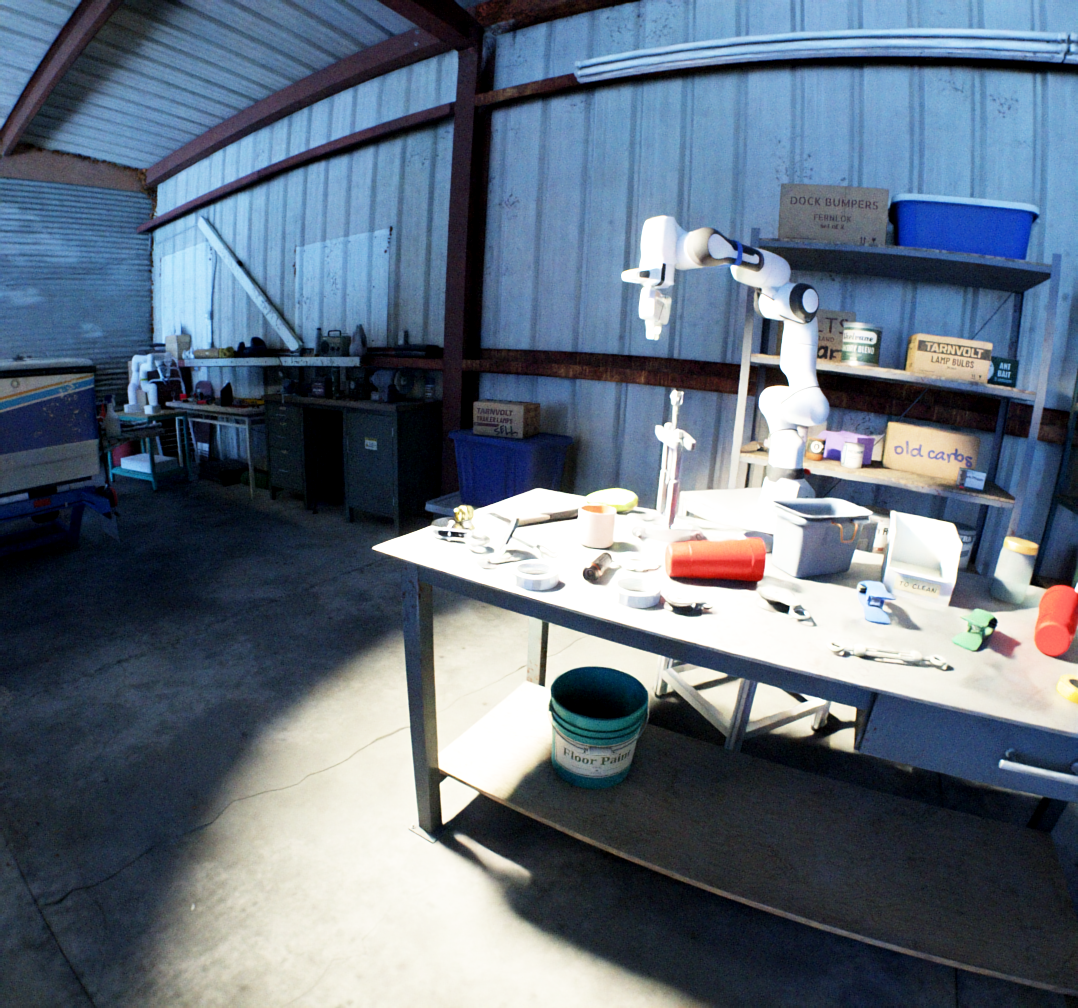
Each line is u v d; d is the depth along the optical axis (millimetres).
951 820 1112
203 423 5654
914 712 683
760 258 1337
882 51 1858
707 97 2531
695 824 1181
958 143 1983
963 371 1764
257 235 4640
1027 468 1661
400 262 3869
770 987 932
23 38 2527
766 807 1225
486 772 1343
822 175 2360
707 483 3077
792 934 1059
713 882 1014
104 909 950
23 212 4374
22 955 776
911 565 1154
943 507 2448
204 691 1867
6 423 2113
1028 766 574
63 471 2474
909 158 2125
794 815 1192
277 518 3977
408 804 1469
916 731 685
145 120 4171
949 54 1727
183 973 860
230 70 3550
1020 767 577
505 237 3355
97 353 5572
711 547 1023
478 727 1523
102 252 5297
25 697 1619
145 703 1737
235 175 4672
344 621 2523
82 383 2439
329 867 1217
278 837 1284
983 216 1595
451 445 3691
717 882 1014
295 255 4414
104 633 2152
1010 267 1542
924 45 1730
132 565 2917
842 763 1659
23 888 928
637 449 3247
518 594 960
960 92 1898
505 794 1270
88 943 857
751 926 1093
